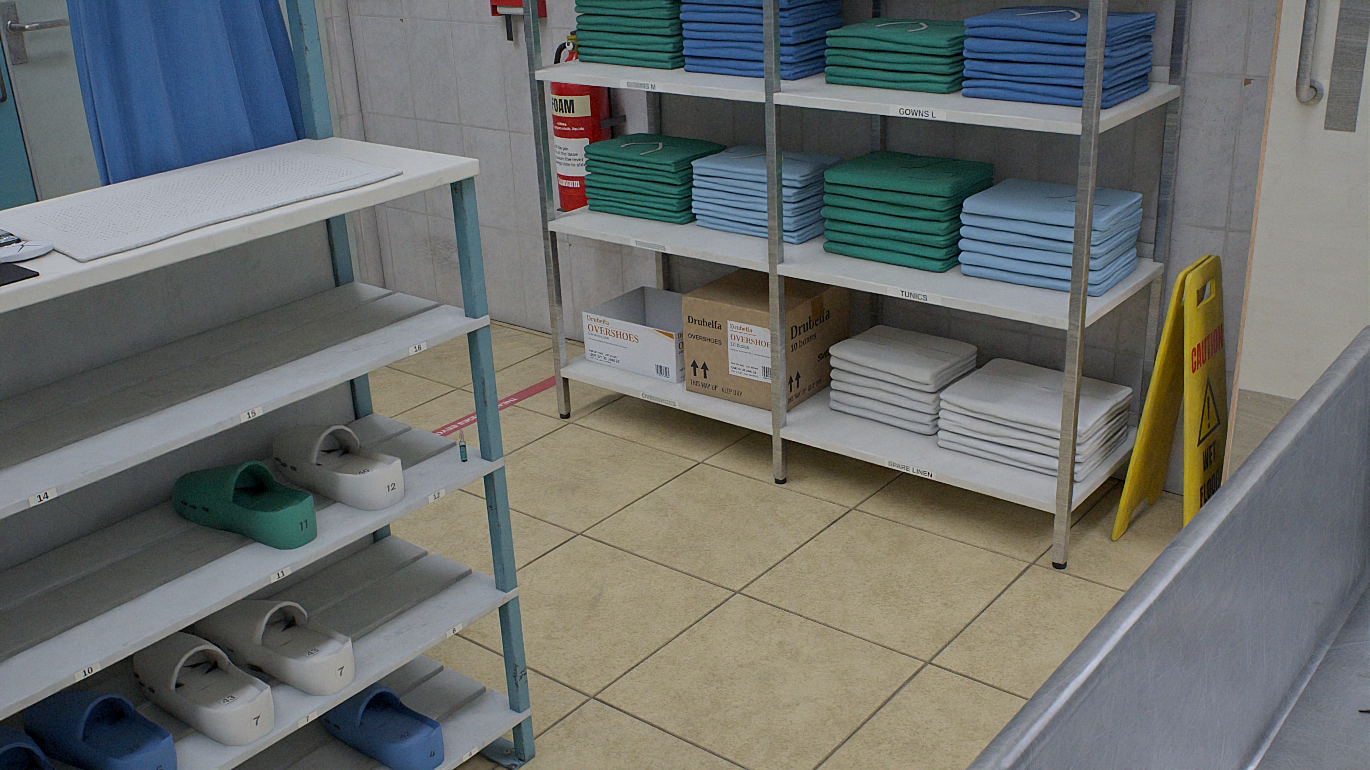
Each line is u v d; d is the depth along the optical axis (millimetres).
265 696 1723
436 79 3980
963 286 2657
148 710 1796
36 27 3346
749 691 2319
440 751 2007
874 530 2828
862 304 3279
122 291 1776
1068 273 2571
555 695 2334
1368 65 2216
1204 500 2686
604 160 3239
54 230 1528
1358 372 1227
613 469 3155
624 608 2586
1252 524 1024
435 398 3611
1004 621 2486
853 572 2673
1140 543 2728
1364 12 2193
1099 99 2303
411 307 1930
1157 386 2616
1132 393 2907
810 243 2976
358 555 2166
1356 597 1289
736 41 2881
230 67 1868
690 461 3177
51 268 1402
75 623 1596
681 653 2436
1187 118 2641
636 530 2873
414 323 1865
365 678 1845
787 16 2781
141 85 1777
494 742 2208
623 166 3210
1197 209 2688
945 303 2613
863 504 2938
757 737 2201
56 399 1660
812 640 2456
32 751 1621
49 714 1699
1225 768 1029
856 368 2979
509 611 2052
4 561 1724
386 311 1918
